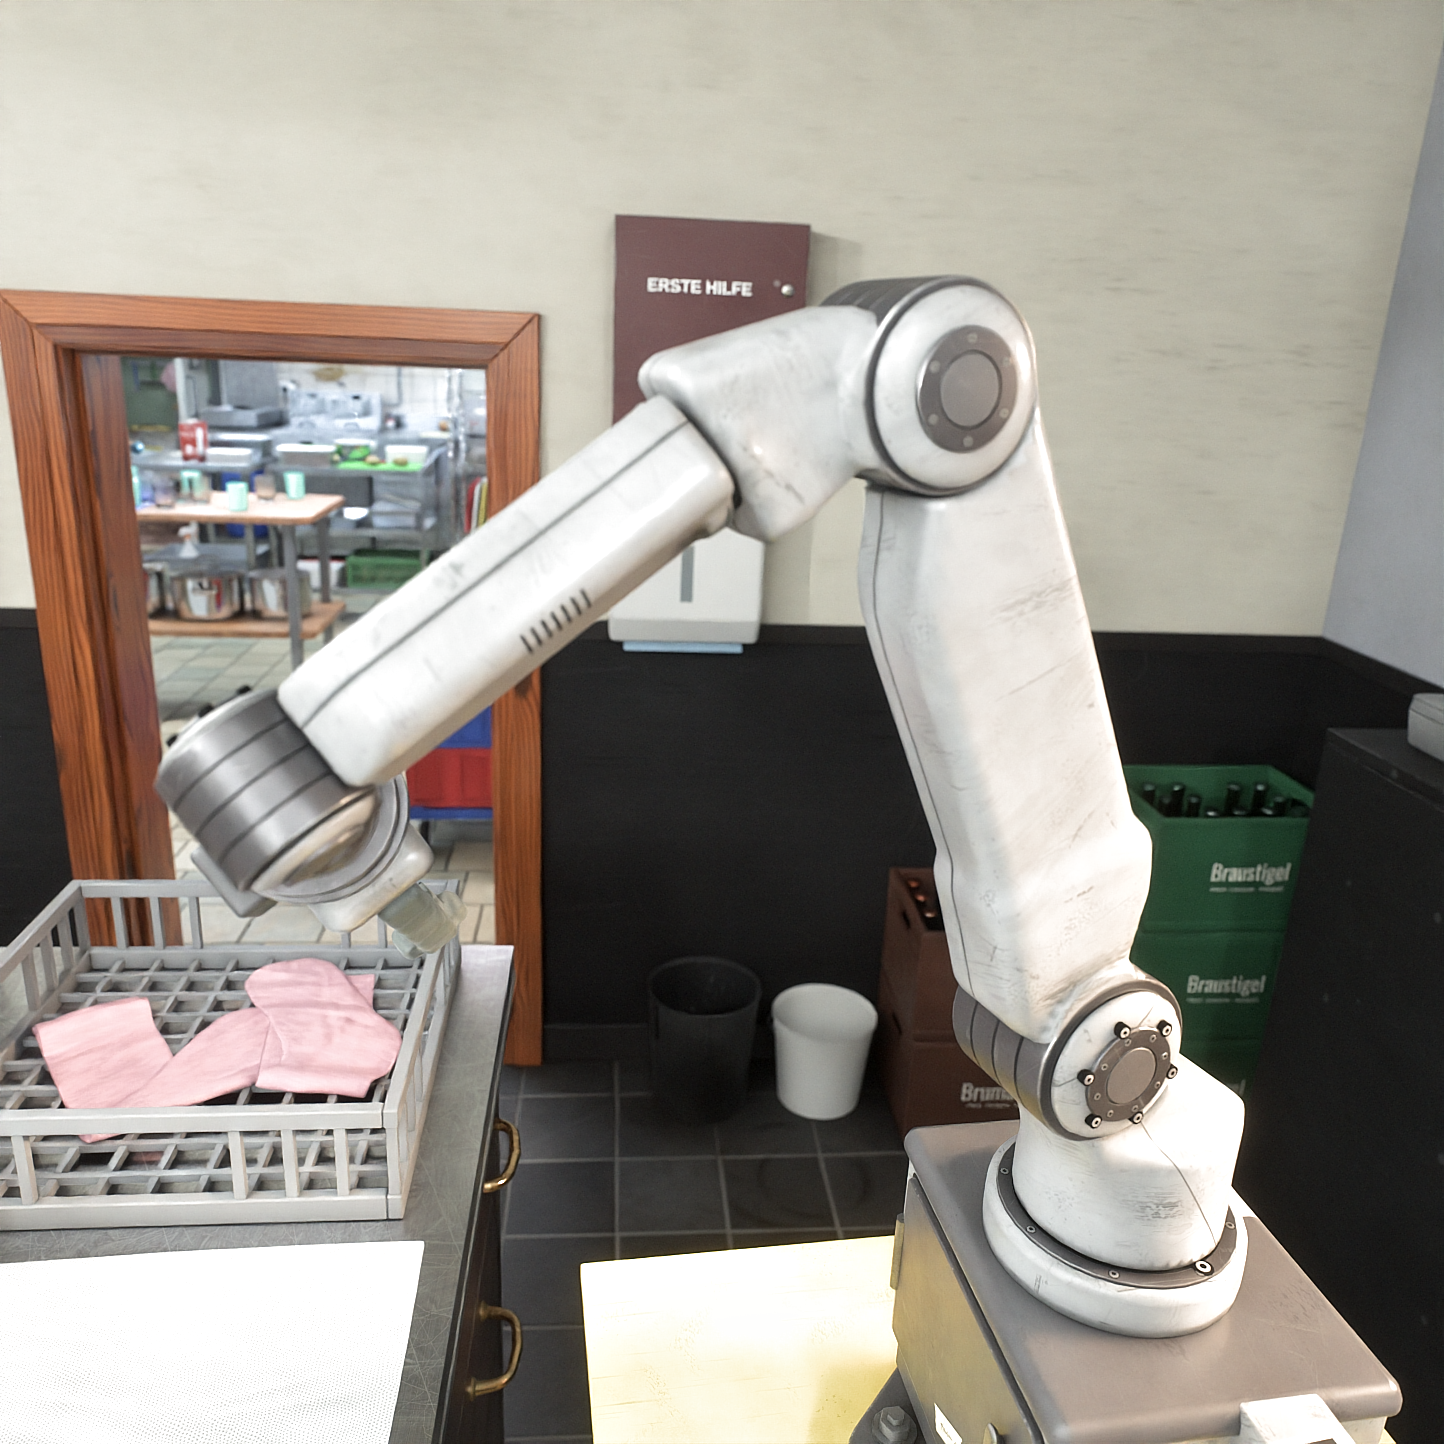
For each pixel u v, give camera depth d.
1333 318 2.267
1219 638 2.446
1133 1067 0.489
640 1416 0.726
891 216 2.146
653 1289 0.824
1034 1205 0.559
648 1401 0.737
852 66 2.065
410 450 6.310
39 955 1.258
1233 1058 2.391
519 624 0.331
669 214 2.115
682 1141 2.388
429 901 0.501
